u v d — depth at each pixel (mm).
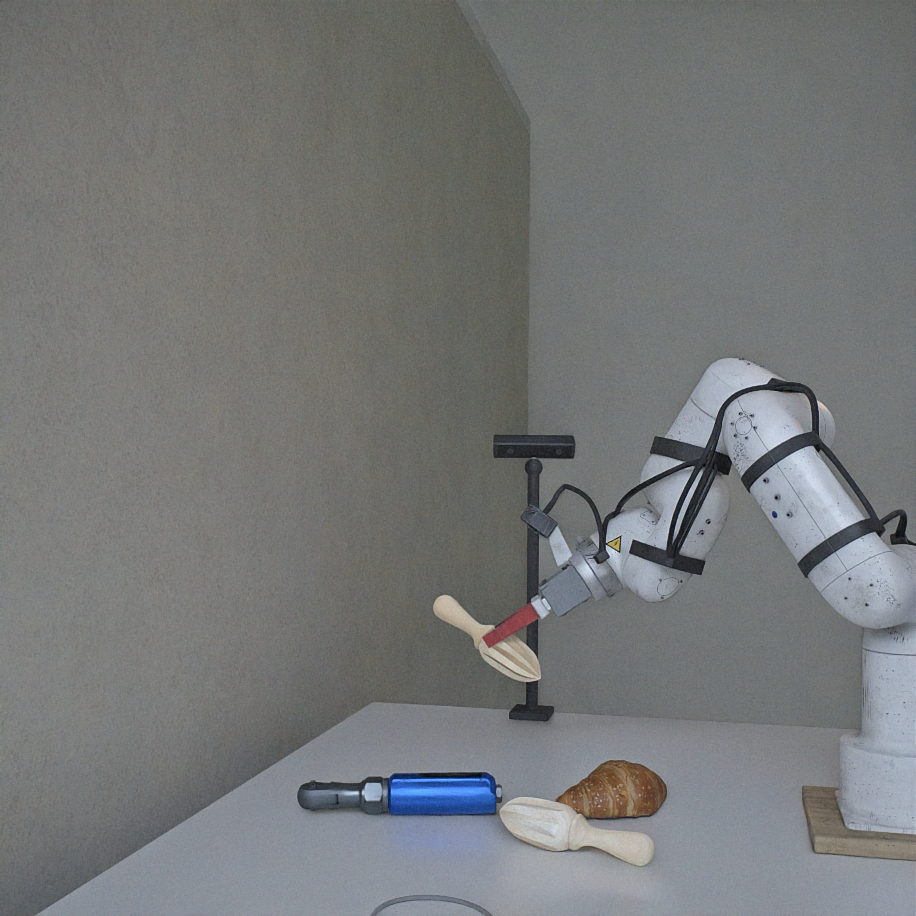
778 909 973
